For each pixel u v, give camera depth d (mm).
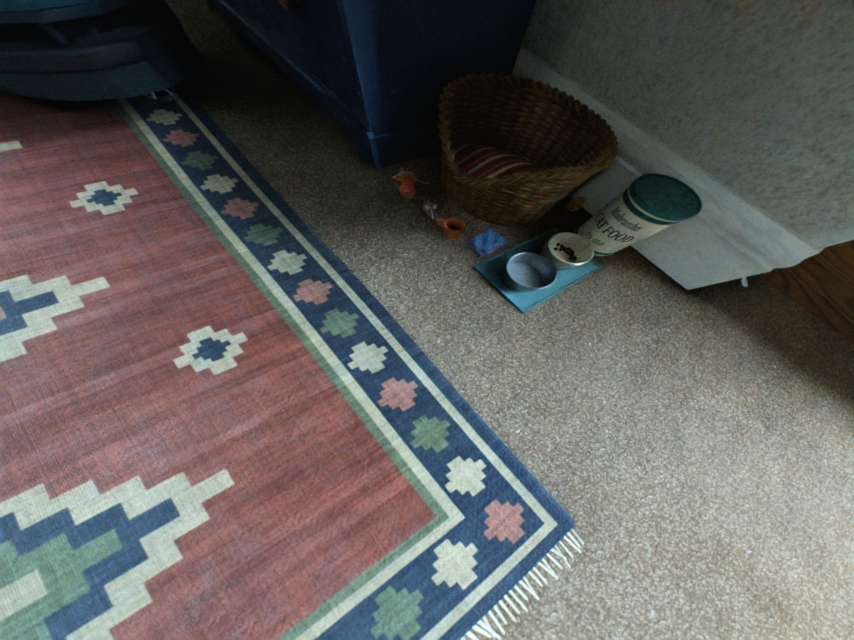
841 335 499
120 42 366
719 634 291
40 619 221
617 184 447
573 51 376
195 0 612
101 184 386
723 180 351
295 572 256
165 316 329
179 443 282
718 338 454
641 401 386
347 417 315
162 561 245
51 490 253
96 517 250
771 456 383
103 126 428
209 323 334
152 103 463
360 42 297
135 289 336
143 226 371
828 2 222
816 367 461
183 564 247
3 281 317
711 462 366
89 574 235
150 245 362
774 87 271
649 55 322
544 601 280
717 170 349
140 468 269
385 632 249
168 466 273
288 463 289
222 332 332
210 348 322
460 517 293
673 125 350
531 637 267
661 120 356
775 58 259
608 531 314
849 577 334
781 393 429
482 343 384
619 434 362
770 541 337
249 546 258
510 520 299
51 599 226
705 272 439
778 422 407
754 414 406
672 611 293
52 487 254
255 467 283
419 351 360
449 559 277
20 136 398
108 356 303
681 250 443
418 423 324
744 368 437
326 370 332
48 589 228
